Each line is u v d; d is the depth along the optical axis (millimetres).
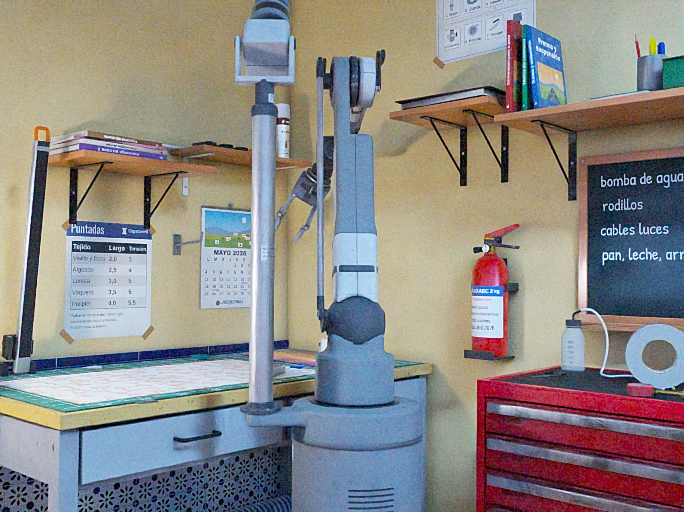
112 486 2386
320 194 1702
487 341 2228
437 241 2495
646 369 1742
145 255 2491
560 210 2208
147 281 2496
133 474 1679
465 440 2406
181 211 2600
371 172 1780
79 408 1584
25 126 2197
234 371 2194
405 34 2604
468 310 2409
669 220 1993
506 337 2248
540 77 2009
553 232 2221
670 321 1978
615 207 2090
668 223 1995
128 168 2309
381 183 2660
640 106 1843
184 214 2609
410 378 2426
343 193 1758
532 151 2272
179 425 1749
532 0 2282
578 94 2179
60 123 2276
